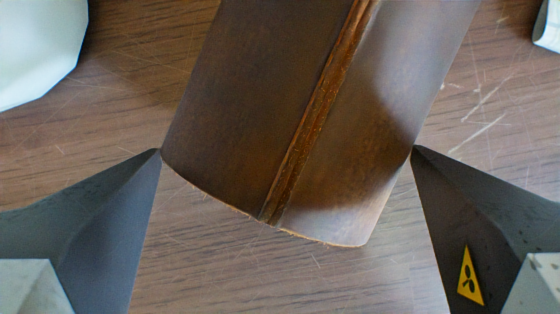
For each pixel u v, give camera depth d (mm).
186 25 177
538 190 192
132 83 179
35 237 74
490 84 185
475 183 95
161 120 182
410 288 196
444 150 188
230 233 189
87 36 176
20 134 180
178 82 180
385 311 197
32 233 76
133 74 179
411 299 197
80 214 83
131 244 102
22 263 66
